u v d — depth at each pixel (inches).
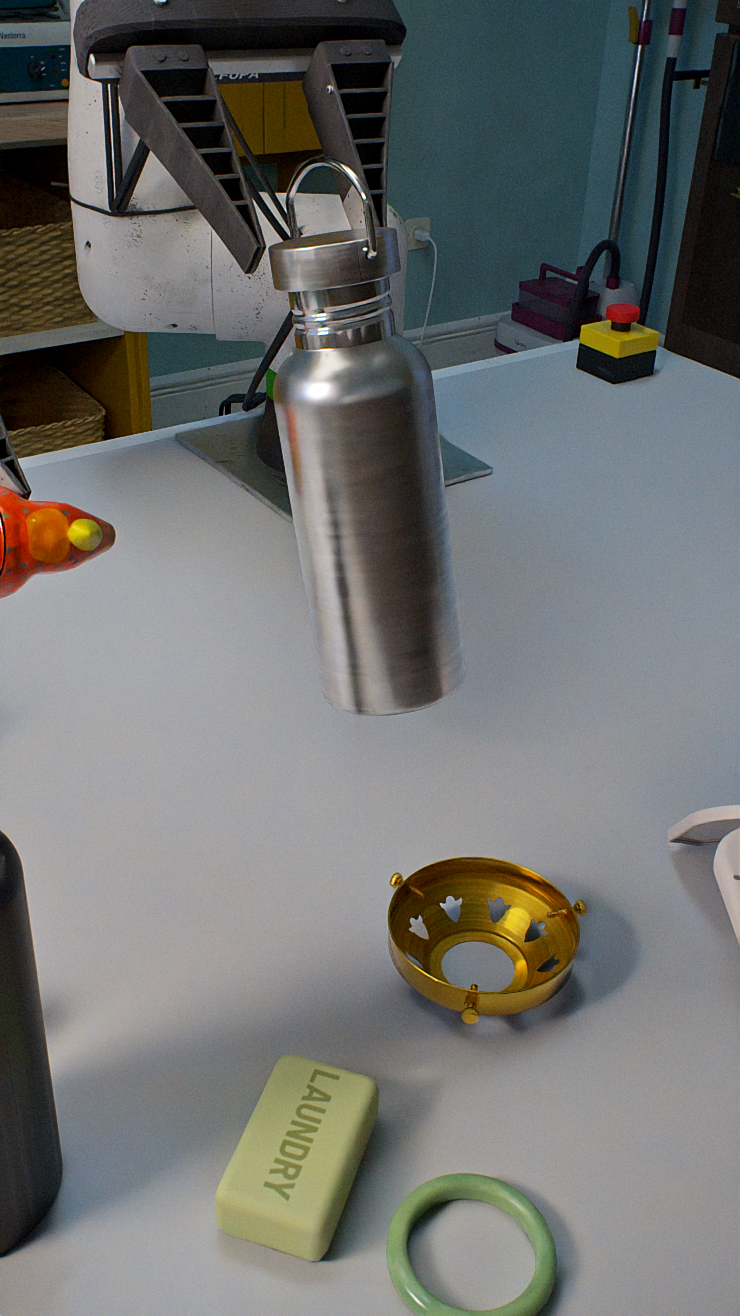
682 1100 25.98
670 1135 25.26
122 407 104.15
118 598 42.16
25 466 50.91
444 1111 25.52
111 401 105.72
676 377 62.11
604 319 141.34
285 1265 22.67
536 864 31.83
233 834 32.36
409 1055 26.66
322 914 30.06
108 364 104.08
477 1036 27.16
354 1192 23.93
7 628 40.31
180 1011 27.43
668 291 143.57
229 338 48.25
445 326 146.45
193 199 22.50
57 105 90.22
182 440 52.79
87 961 28.55
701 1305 22.36
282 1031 27.07
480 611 42.33
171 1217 23.37
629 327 61.03
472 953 29.18
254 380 48.70
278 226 41.53
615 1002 28.11
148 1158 24.38
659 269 143.78
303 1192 22.56
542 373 61.92
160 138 22.22
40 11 90.13
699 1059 26.88
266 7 22.67
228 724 36.38
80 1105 25.34
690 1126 25.46
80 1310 21.87
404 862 31.71
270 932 29.51
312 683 38.32
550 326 138.51
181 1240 23.00
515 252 147.87
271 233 45.73
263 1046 26.72
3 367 116.60
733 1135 25.33
